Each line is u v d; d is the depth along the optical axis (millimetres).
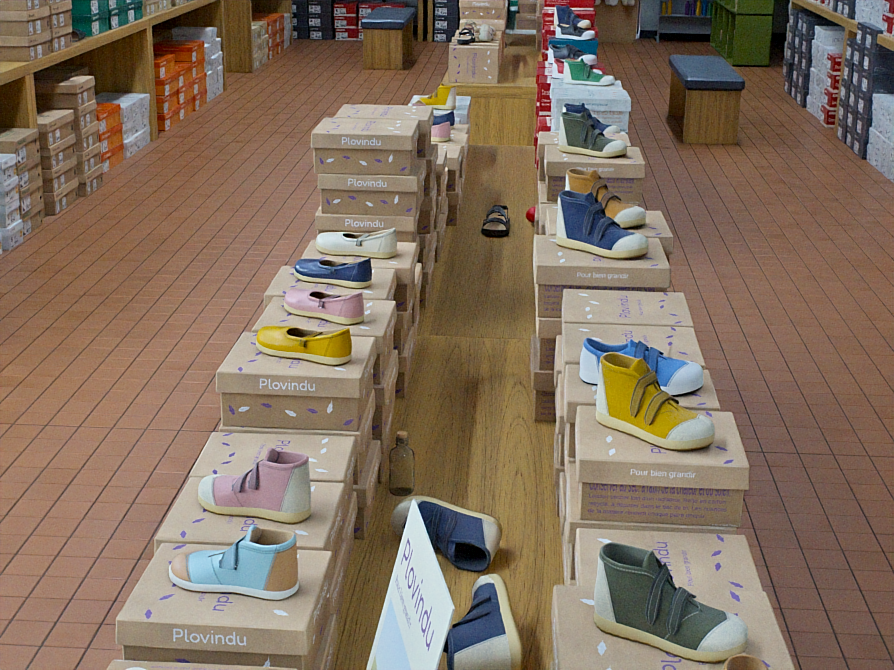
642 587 1325
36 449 4195
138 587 1481
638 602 1329
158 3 9101
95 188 7575
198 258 6283
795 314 5600
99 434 4312
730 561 1556
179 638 1418
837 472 4114
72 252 6351
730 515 1630
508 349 2745
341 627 1725
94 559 3532
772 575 3501
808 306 5714
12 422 4396
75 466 4079
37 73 8474
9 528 3691
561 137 3205
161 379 4785
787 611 3330
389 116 2889
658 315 2153
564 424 1974
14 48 6680
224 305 5609
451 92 4448
